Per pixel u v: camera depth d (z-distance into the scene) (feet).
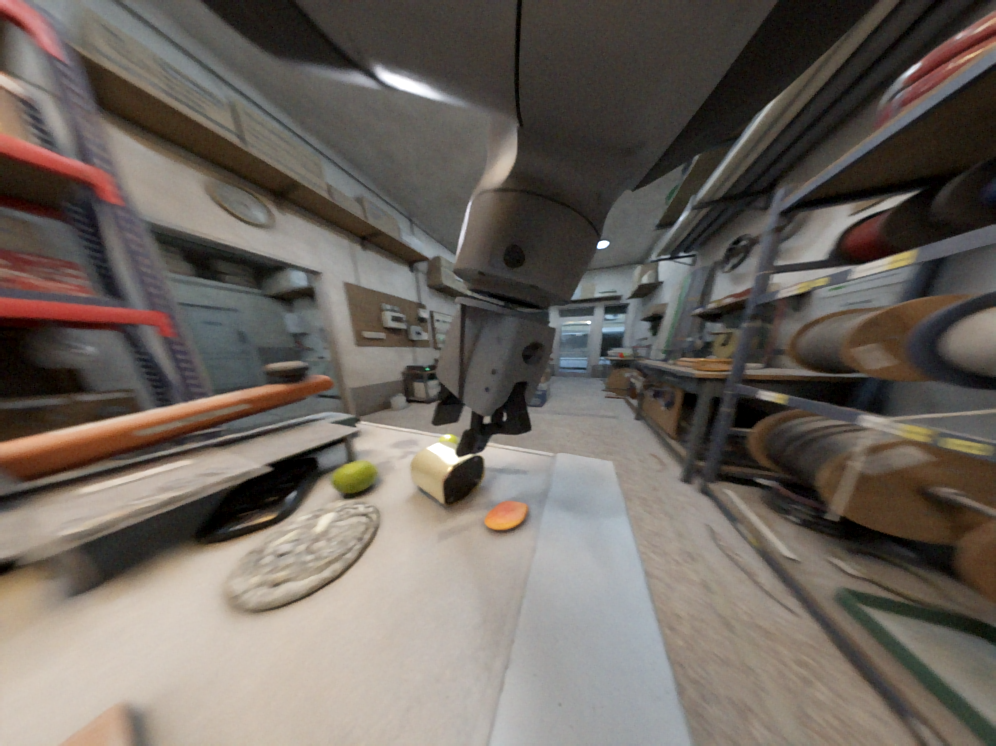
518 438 5.777
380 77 0.221
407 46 0.173
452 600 0.428
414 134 5.928
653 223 10.261
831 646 1.706
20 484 0.493
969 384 1.487
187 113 3.546
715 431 3.283
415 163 6.845
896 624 1.652
